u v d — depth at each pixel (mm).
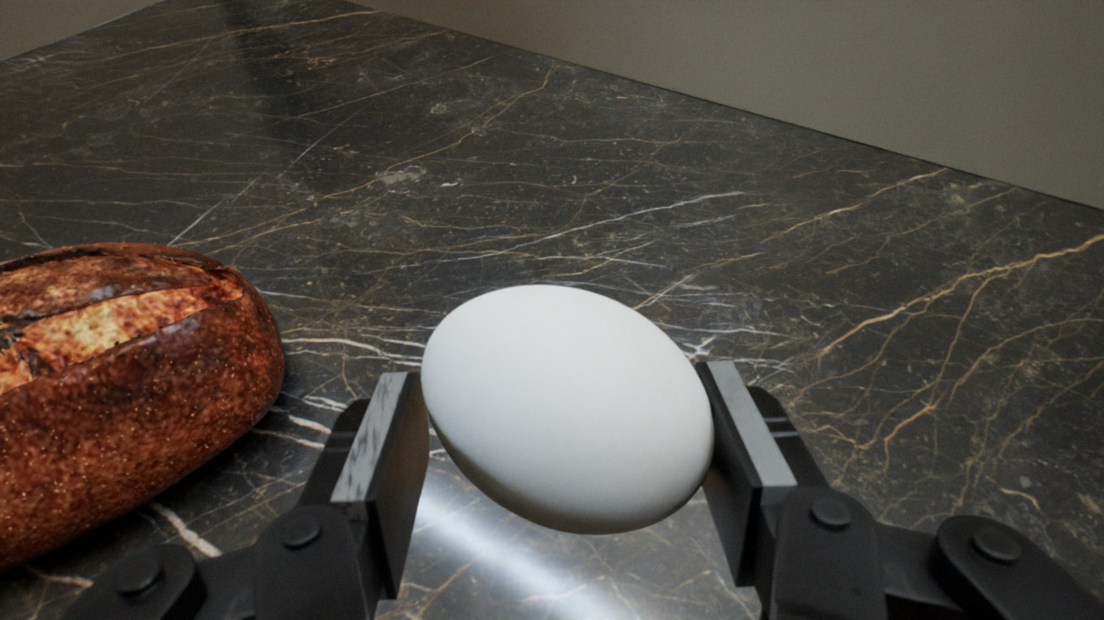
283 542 79
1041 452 294
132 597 74
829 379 325
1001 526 80
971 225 407
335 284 380
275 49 604
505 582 258
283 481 291
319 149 483
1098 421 305
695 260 389
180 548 80
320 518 84
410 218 423
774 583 75
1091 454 293
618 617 248
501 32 595
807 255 390
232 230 418
